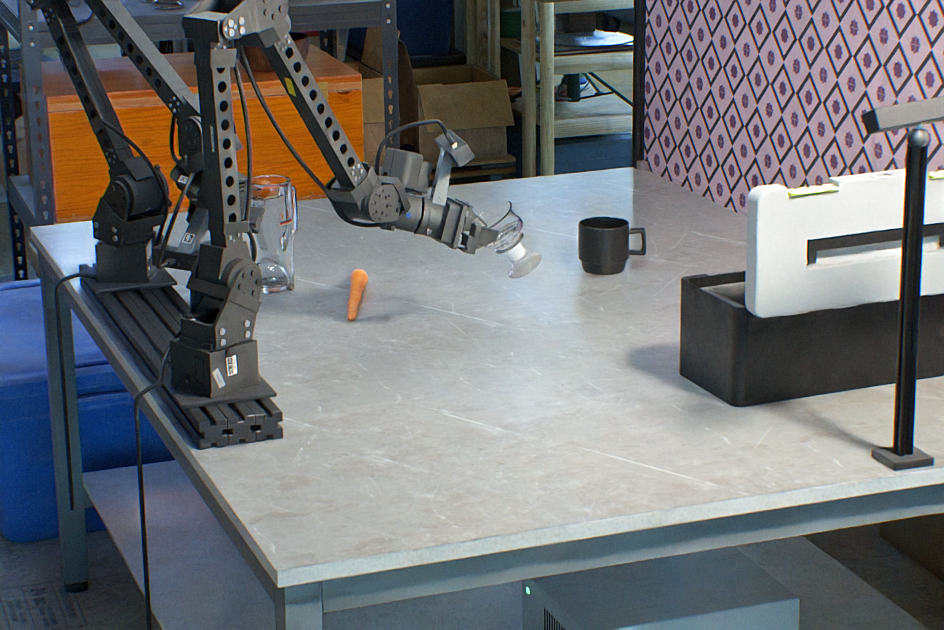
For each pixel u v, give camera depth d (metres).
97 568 4.487
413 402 3.155
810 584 3.770
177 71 5.464
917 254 2.800
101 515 4.142
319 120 3.143
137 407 3.062
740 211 4.189
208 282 3.060
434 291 3.715
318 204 4.333
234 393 3.065
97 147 5.228
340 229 4.137
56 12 3.610
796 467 2.876
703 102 4.287
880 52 3.638
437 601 3.724
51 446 4.559
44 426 4.536
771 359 3.107
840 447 2.946
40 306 4.959
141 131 5.251
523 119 7.402
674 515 2.746
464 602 3.719
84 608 4.298
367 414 3.108
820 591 3.742
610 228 3.759
